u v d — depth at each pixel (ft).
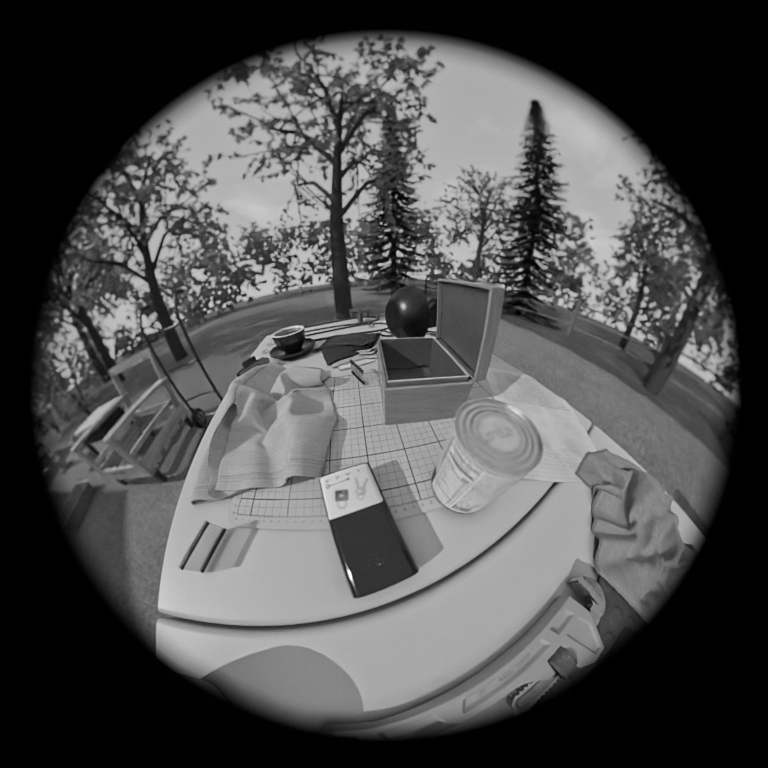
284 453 0.616
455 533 0.421
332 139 3.095
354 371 1.142
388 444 0.729
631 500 0.241
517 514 0.428
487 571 0.302
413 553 0.383
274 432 0.683
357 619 0.226
